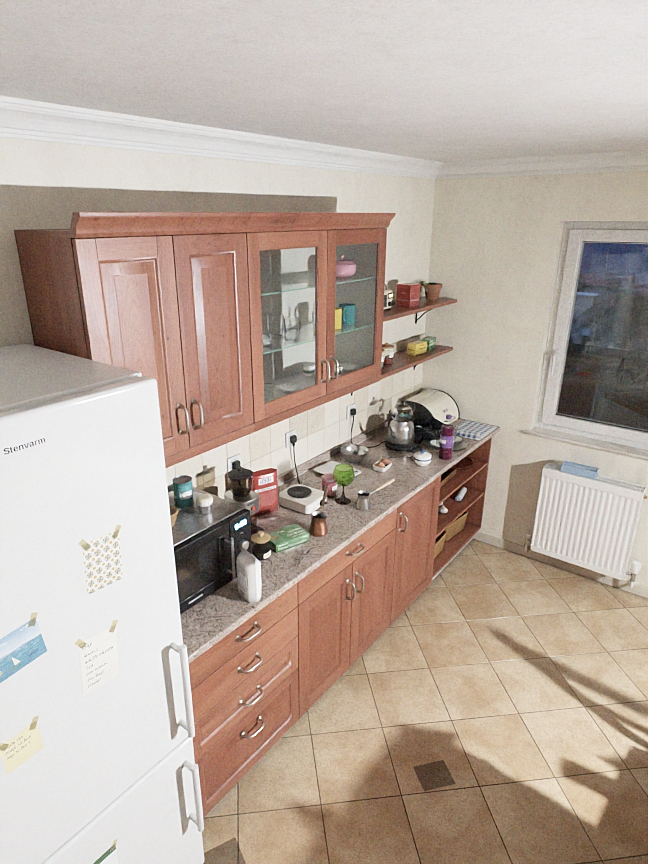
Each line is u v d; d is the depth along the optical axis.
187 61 1.196
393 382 3.757
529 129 2.160
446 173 3.542
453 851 2.129
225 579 2.159
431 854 2.119
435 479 3.201
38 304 1.742
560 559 3.670
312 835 2.187
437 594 3.568
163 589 1.593
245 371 2.156
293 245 2.213
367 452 3.234
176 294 1.826
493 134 2.292
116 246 1.625
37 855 1.451
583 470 3.436
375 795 2.335
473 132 2.235
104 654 1.477
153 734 1.692
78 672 1.425
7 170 1.661
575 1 0.866
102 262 1.607
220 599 2.109
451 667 2.992
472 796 2.329
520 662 3.023
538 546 3.741
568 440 3.533
